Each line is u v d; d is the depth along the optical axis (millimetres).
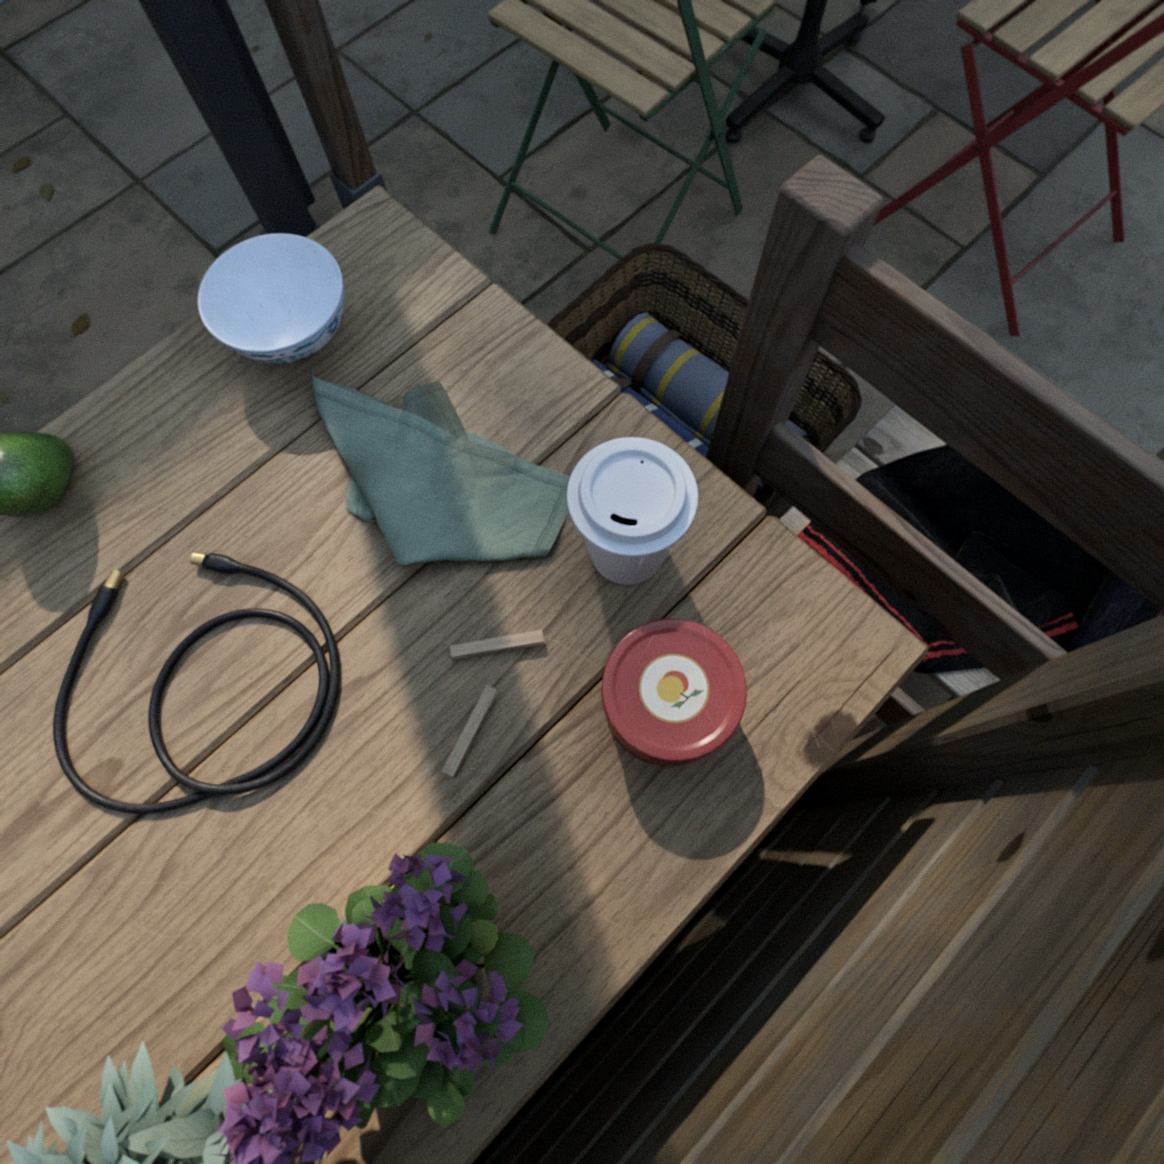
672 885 547
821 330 600
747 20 1288
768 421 736
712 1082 625
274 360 636
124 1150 365
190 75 1306
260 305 683
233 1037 345
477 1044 354
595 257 1707
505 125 1831
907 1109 381
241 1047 340
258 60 1900
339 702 589
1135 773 455
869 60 1894
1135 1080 281
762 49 1826
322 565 624
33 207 1760
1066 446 505
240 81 1356
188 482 649
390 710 587
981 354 504
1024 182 1770
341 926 350
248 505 642
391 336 693
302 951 442
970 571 1006
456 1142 498
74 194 1771
